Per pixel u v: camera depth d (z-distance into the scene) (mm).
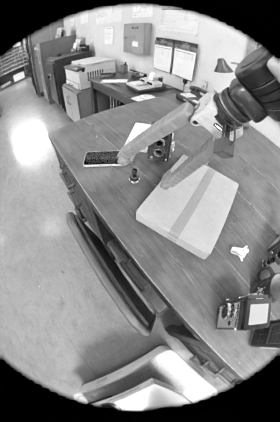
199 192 554
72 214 503
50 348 849
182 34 888
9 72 4151
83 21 1514
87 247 430
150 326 401
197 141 790
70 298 1086
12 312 952
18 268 1161
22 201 1513
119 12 1054
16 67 4200
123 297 395
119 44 1455
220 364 393
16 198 1530
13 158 1869
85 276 1184
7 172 1733
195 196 545
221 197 549
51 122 2307
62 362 799
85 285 1148
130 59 1515
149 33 1065
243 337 345
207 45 825
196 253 481
